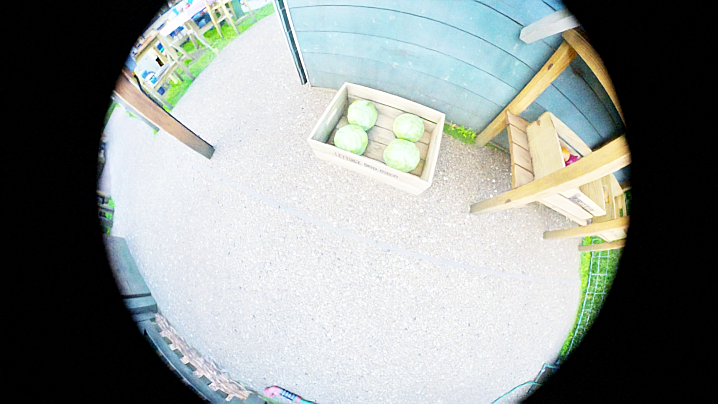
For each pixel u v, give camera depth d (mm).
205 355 393
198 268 574
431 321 544
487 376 394
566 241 612
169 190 701
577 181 199
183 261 573
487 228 666
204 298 525
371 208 697
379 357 492
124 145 889
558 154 316
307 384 423
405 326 541
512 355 420
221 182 724
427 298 579
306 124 826
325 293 587
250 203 694
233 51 1189
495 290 570
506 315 518
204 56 1269
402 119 691
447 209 696
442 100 709
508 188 729
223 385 327
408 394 405
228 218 668
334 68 736
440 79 610
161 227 619
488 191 723
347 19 470
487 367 420
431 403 368
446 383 415
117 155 844
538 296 526
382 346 511
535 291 540
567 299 474
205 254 602
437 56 514
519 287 561
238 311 529
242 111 874
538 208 691
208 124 856
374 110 726
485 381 382
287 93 906
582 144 346
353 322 549
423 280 604
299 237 655
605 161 116
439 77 600
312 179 734
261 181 728
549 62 262
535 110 481
